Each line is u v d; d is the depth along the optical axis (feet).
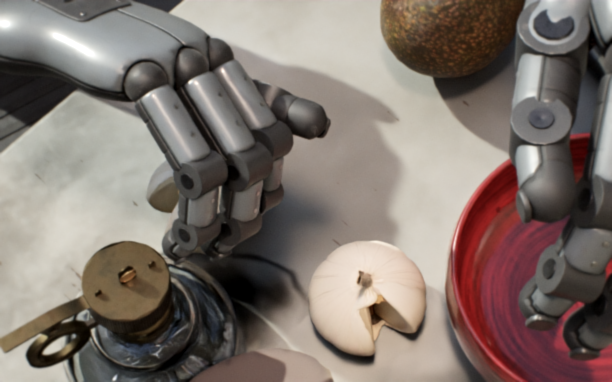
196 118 2.296
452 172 2.832
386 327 2.717
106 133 2.902
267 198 2.383
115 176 2.864
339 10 2.985
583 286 1.634
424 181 2.828
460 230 2.577
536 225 2.723
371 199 2.819
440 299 2.733
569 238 1.623
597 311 1.683
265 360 2.546
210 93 2.290
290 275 2.764
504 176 2.665
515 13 2.772
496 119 2.872
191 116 2.302
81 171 2.872
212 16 2.994
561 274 1.623
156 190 2.732
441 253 2.768
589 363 2.624
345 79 2.923
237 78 2.356
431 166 2.840
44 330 2.379
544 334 2.651
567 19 1.653
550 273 1.638
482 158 2.841
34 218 2.838
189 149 2.241
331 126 2.884
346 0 2.993
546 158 1.583
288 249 2.787
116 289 2.414
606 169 1.598
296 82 2.926
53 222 2.833
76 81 2.292
